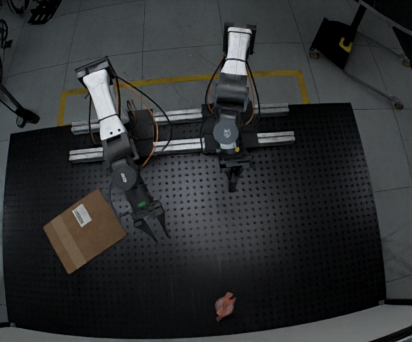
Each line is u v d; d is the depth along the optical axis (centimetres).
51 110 221.1
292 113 131.4
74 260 112.4
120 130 80.0
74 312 106.3
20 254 112.9
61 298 107.9
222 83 77.0
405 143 210.9
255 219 117.7
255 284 110.2
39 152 126.9
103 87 80.4
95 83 80.1
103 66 80.2
